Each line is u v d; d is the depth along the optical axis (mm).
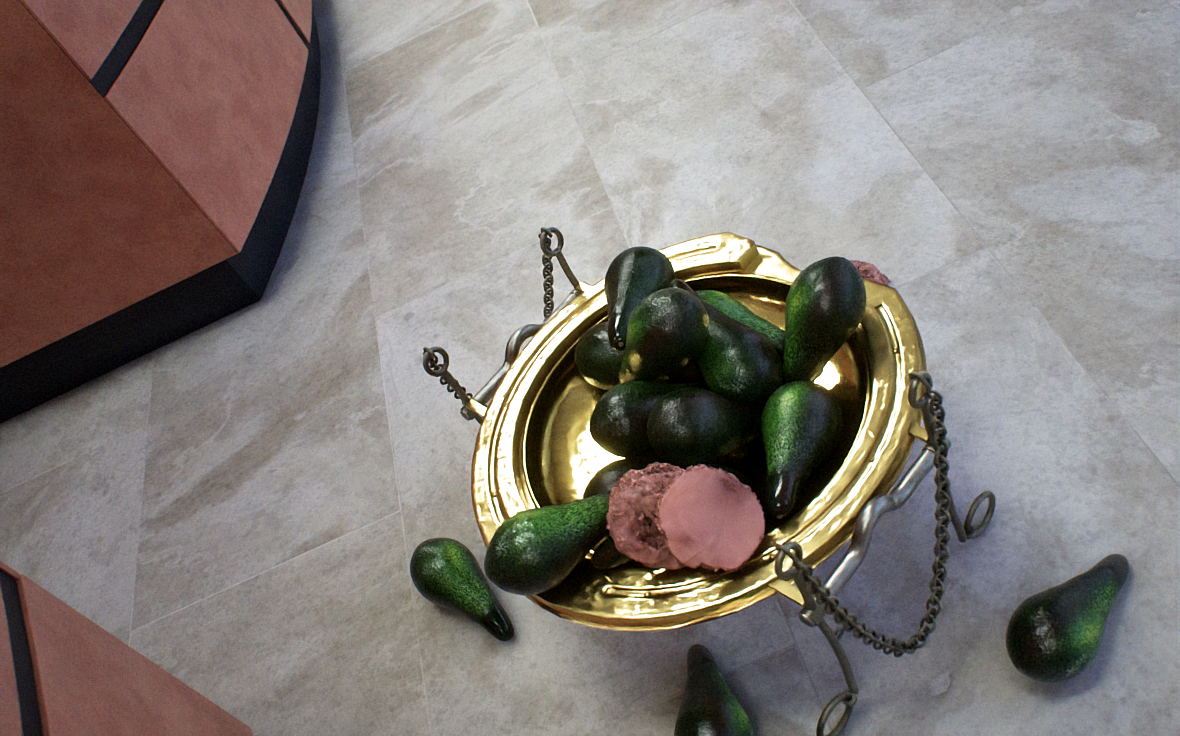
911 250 1098
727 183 1263
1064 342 967
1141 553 826
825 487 771
